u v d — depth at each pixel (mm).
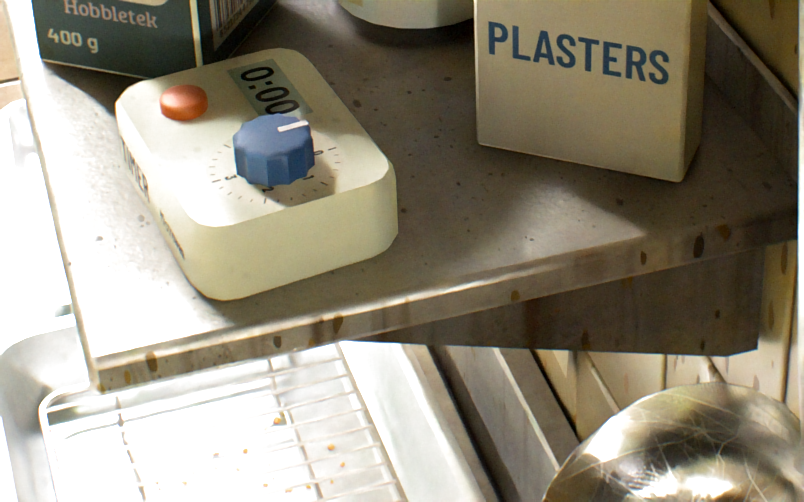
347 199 556
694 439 532
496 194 600
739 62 631
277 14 699
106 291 560
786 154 607
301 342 553
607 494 533
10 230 1133
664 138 597
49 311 1088
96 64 663
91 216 592
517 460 955
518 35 597
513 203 596
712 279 646
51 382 1049
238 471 1009
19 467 980
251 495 961
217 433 1036
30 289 1083
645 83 590
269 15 698
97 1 649
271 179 557
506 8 593
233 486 1001
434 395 1063
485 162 616
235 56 674
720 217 589
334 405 1054
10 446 976
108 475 1008
